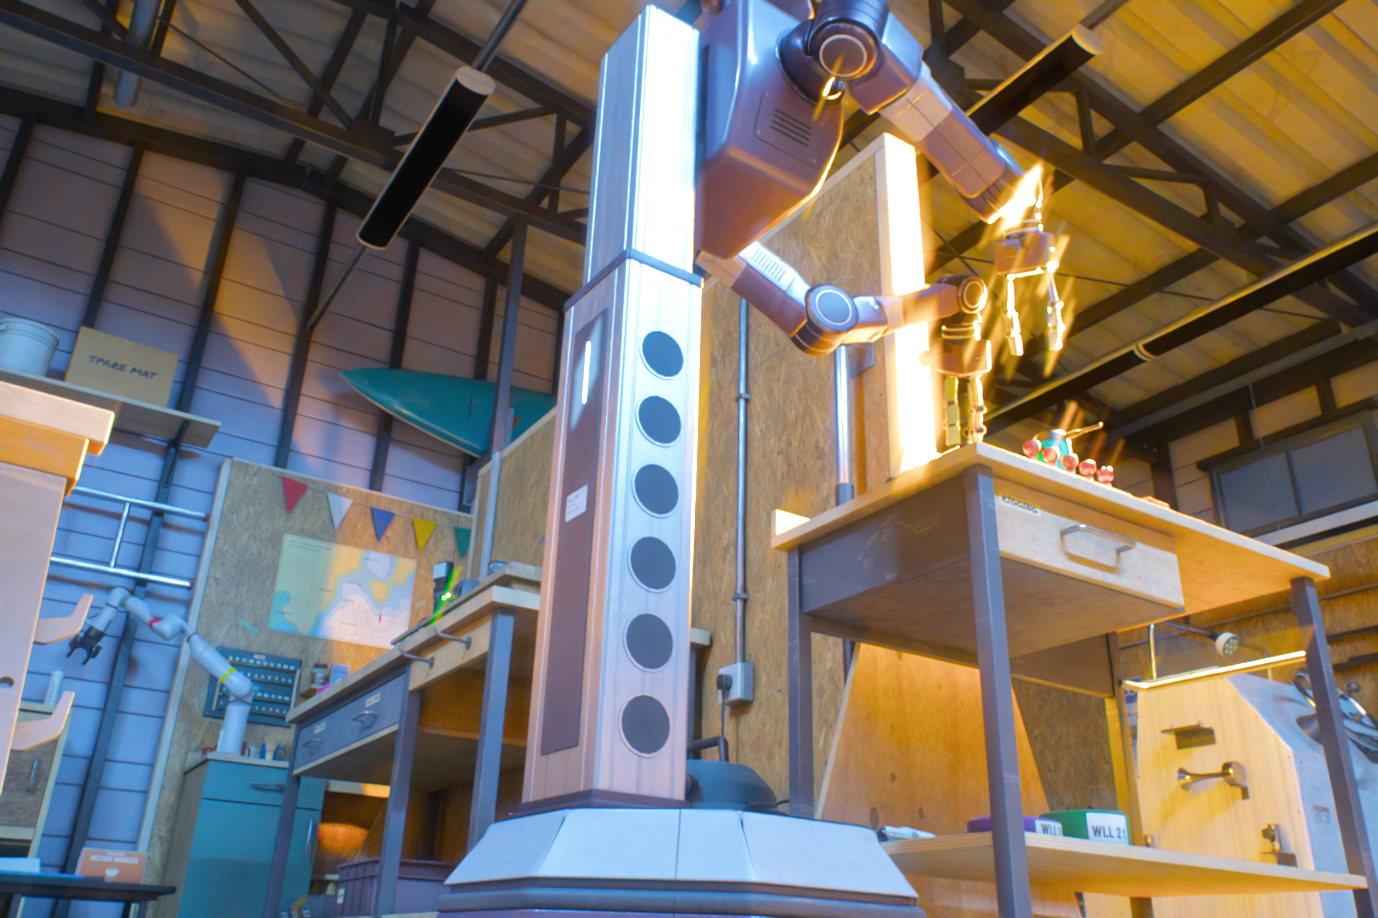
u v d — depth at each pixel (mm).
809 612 1917
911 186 2691
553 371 7016
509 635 2531
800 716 1850
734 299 3142
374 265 6579
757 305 1863
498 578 3398
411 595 5908
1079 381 6179
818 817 1910
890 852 1596
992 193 1640
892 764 2029
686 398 1325
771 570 2655
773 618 2600
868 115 5386
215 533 5474
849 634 1975
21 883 3547
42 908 4680
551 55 5479
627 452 1246
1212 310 5538
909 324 1929
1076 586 1742
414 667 2954
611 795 1092
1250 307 5433
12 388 1306
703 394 3159
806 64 1514
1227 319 5537
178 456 5602
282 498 5712
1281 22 4691
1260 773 3448
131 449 5492
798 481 2651
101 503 5335
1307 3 4605
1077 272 6400
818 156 1551
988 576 1567
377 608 5783
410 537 6017
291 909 3492
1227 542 1896
